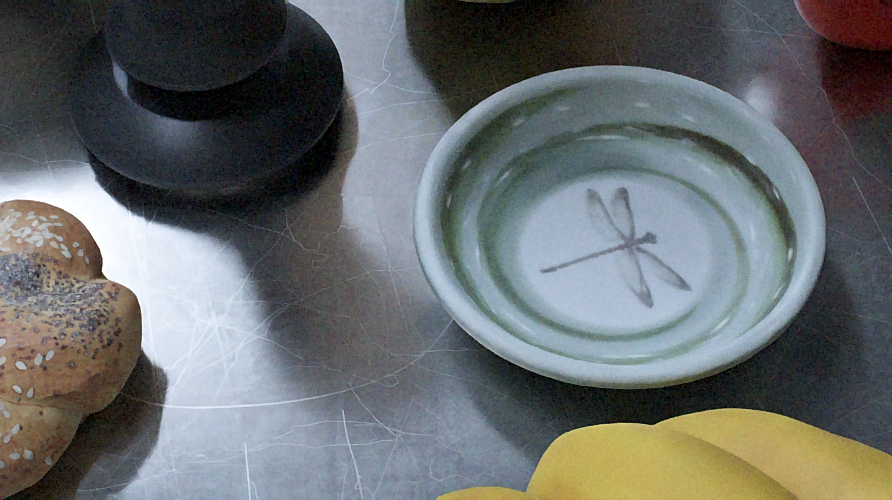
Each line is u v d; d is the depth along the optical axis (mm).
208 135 451
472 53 491
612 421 419
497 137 451
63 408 405
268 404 423
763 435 345
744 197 445
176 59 439
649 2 503
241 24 441
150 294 443
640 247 439
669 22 498
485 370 428
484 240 439
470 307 411
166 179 451
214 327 436
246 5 442
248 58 443
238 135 452
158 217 457
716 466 315
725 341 414
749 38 494
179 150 451
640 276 434
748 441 345
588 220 445
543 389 425
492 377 427
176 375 428
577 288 432
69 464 413
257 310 439
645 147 456
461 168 443
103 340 407
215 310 440
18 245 417
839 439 343
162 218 457
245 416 421
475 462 413
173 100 456
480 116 447
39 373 400
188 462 413
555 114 456
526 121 454
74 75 473
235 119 453
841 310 438
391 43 494
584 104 457
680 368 399
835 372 427
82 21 500
